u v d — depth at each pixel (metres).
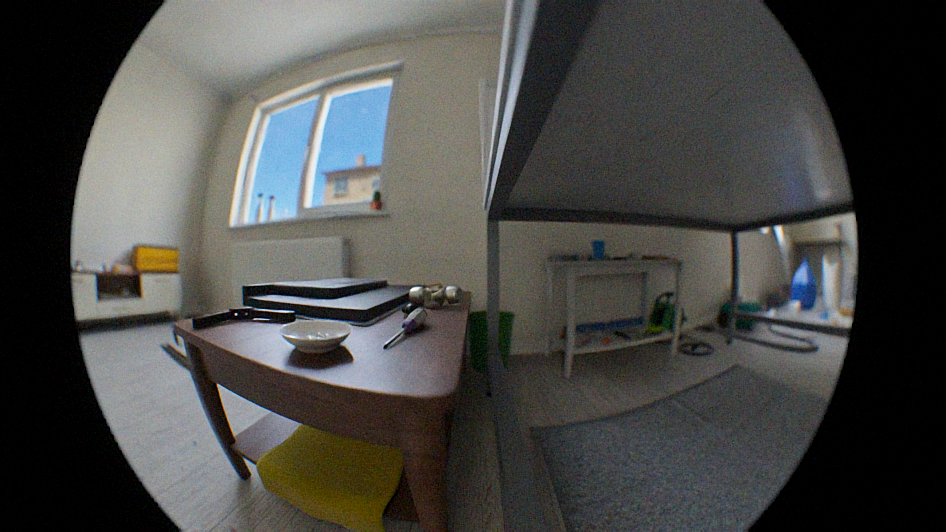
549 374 1.112
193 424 0.304
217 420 0.254
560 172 0.564
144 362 0.363
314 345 0.276
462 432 0.680
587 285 1.472
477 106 1.542
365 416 0.246
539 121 0.276
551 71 0.180
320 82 1.648
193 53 0.645
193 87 0.985
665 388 0.722
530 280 1.488
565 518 0.278
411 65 1.579
